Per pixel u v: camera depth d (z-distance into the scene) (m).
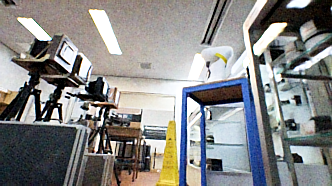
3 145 0.805
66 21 3.005
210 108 1.829
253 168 0.797
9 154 0.788
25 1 2.645
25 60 1.237
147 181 2.526
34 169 0.760
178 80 5.076
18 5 2.726
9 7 2.777
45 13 2.855
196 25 2.917
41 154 0.785
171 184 2.147
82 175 1.029
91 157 1.158
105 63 4.379
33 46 1.339
